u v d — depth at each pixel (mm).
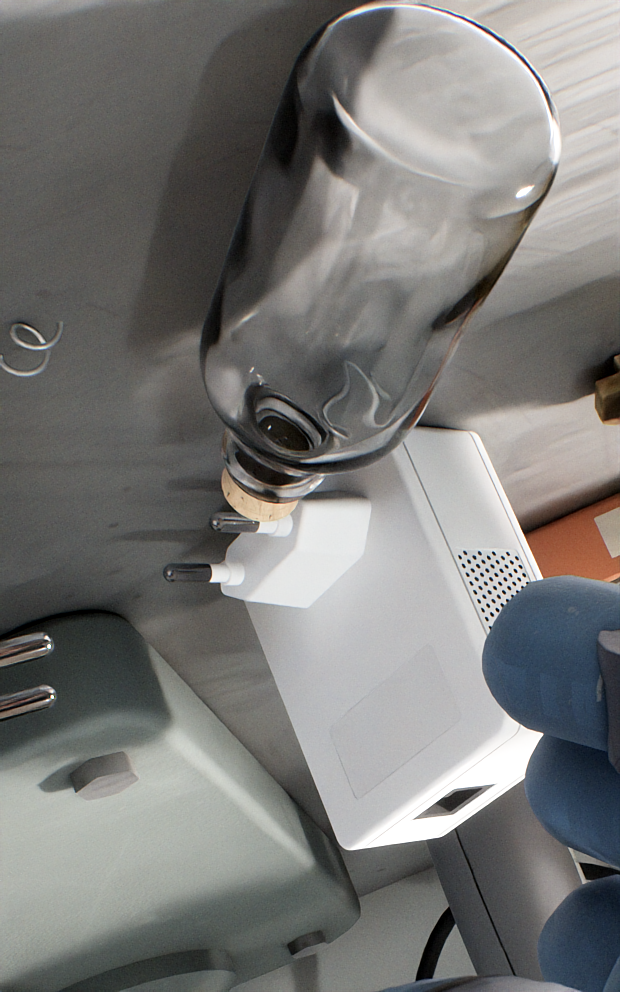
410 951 729
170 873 487
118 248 261
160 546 361
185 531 359
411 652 342
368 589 350
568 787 158
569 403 370
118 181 246
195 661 427
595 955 160
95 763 379
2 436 298
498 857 537
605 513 423
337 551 345
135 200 251
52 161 236
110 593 373
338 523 342
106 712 366
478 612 333
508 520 353
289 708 373
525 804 547
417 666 342
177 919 538
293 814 538
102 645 372
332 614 359
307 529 338
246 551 351
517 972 533
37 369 270
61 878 453
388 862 697
